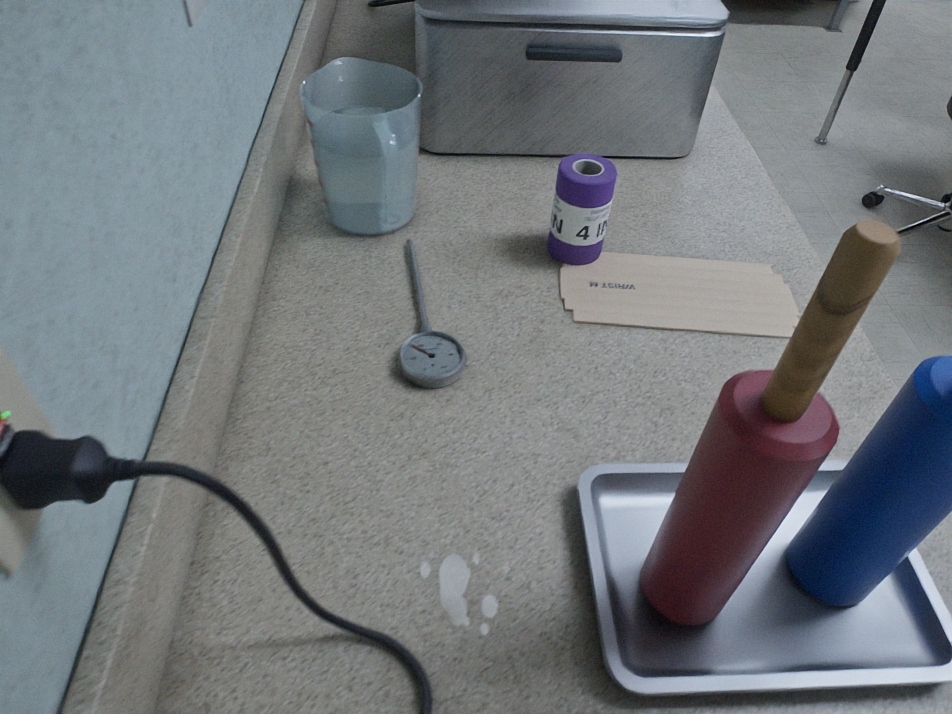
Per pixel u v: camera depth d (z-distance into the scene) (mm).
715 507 377
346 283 710
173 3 517
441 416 596
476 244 762
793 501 365
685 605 450
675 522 419
